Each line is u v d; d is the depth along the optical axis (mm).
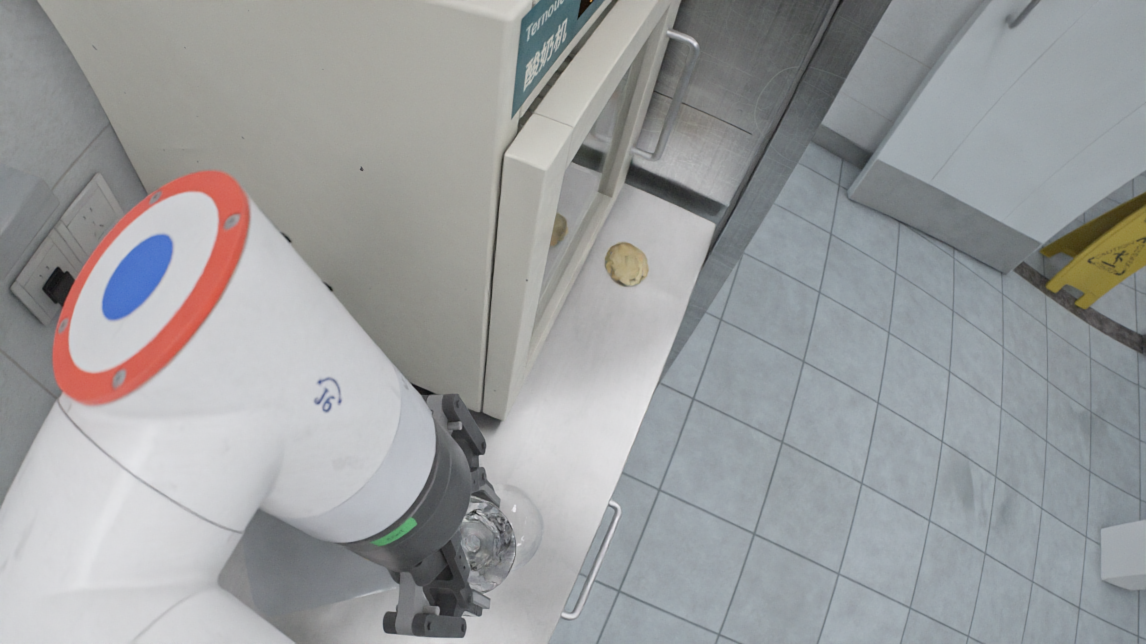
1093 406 2024
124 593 157
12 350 587
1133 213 1823
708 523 1738
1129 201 1851
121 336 152
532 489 846
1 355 572
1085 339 2135
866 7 564
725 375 1882
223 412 169
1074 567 1786
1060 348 2098
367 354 220
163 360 144
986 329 2066
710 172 942
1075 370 2071
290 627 768
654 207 1005
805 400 1880
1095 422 1999
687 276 967
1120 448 1972
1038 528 1822
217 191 163
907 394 1926
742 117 815
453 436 391
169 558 168
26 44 437
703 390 1860
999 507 1832
